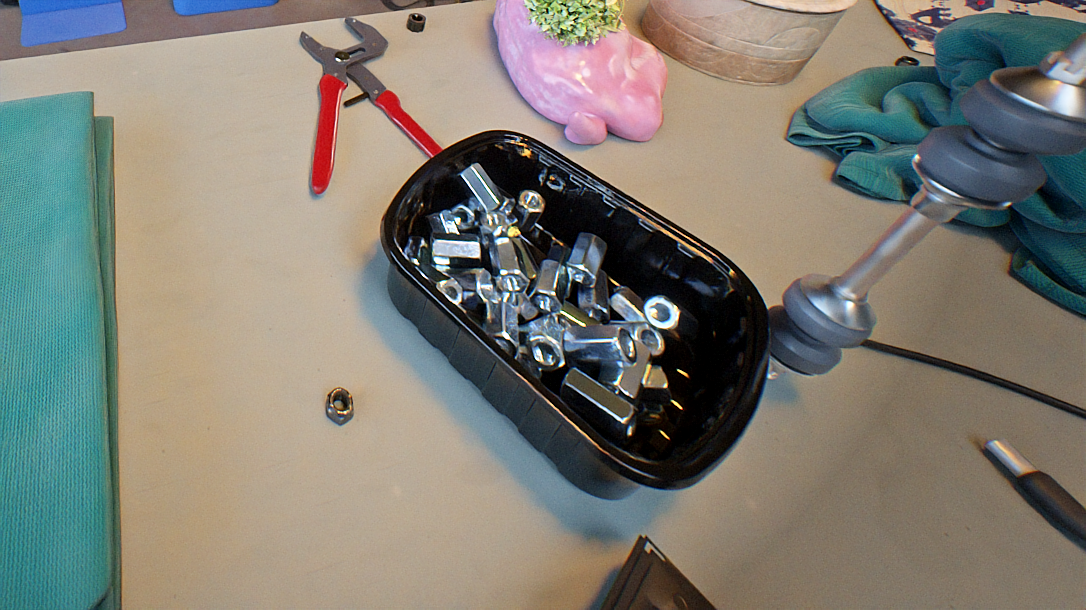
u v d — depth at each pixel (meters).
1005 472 0.298
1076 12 0.617
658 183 0.458
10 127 0.445
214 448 0.301
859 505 0.285
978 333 0.359
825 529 0.277
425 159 0.475
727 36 0.551
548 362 0.293
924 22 0.660
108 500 0.252
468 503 0.283
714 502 0.285
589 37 0.496
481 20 0.657
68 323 0.316
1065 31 0.403
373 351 0.344
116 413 0.298
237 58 0.588
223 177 0.455
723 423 0.259
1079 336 0.359
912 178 0.441
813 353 0.303
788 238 0.416
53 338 0.311
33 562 0.237
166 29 2.007
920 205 0.255
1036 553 0.271
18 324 0.318
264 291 0.375
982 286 0.386
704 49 0.570
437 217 0.388
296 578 0.259
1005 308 0.374
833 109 0.486
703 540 0.273
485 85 0.558
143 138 0.490
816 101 0.509
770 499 0.286
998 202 0.235
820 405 0.323
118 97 0.534
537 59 0.515
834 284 0.293
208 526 0.274
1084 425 0.317
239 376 0.331
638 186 0.455
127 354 0.340
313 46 0.597
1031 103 0.214
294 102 0.532
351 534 0.272
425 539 0.271
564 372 0.335
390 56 0.595
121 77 0.559
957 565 0.267
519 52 0.546
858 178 0.448
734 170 0.471
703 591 0.258
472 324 0.293
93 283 0.335
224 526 0.274
